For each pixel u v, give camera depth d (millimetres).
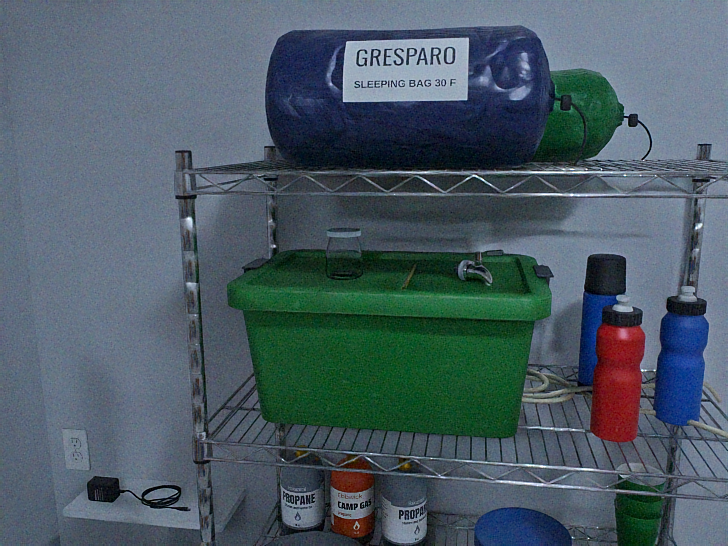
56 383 1664
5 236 1527
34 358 1640
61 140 1525
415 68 888
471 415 1054
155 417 1635
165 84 1455
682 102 1285
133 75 1463
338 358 1064
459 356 1027
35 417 1650
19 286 1579
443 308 986
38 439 1664
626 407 1028
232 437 1609
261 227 1485
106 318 1601
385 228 1437
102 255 1568
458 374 1037
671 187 1320
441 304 985
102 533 1736
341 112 915
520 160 947
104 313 1599
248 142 1450
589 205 1354
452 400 1052
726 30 1246
